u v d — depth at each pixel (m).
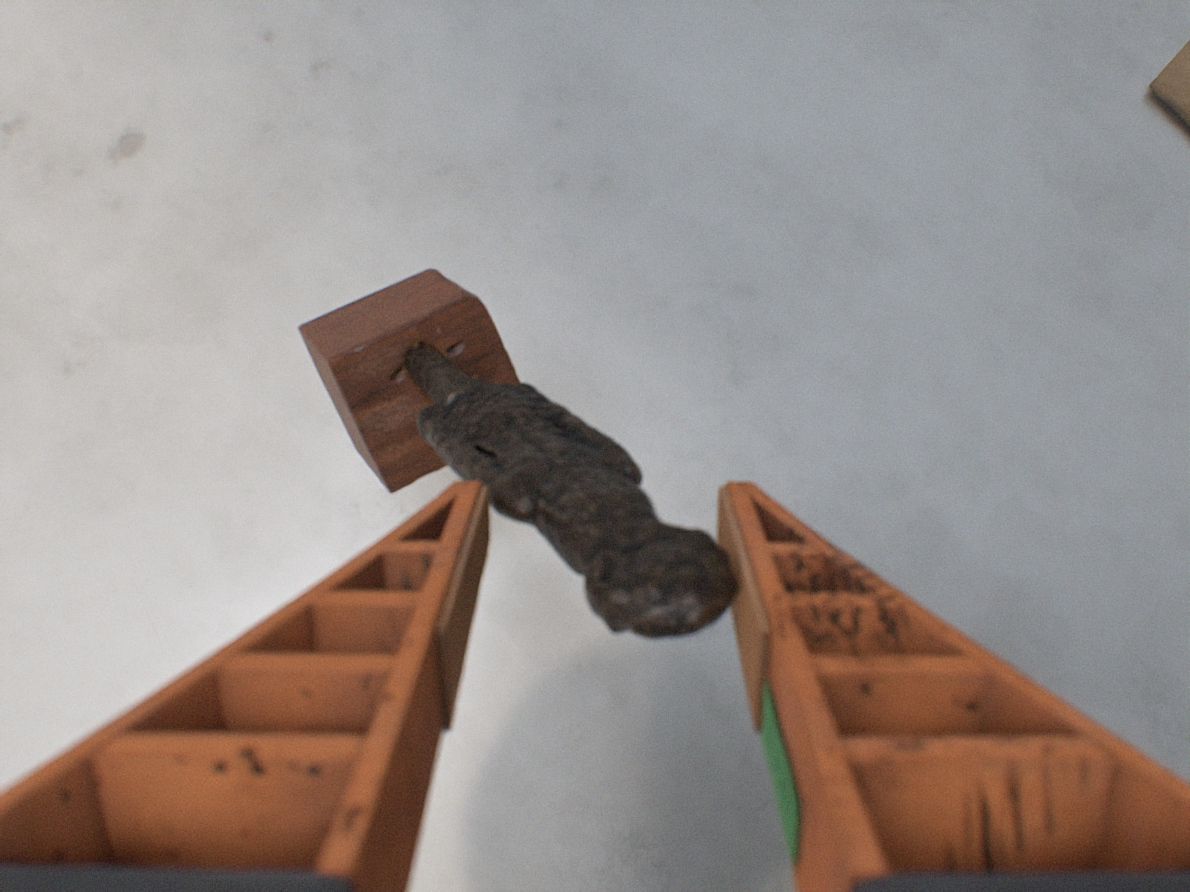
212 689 0.100
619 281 0.326
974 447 0.320
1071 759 0.086
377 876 0.081
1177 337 0.330
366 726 0.102
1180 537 0.317
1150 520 0.317
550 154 0.333
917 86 0.344
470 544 0.130
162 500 0.306
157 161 0.327
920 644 0.110
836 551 0.126
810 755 0.088
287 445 0.311
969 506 0.316
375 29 0.340
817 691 0.096
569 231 0.328
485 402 0.176
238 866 0.091
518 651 0.301
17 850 0.081
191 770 0.087
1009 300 0.330
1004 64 0.347
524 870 0.289
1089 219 0.337
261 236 0.324
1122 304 0.331
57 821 0.084
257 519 0.306
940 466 0.318
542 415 0.173
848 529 0.313
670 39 0.344
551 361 0.319
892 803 0.088
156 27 0.337
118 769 0.087
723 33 0.345
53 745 0.290
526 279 0.324
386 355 0.199
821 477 0.316
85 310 0.316
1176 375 0.327
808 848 0.088
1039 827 0.089
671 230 0.330
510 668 0.300
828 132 0.339
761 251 0.330
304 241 0.324
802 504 0.314
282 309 0.319
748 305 0.326
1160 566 0.315
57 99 0.330
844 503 0.314
